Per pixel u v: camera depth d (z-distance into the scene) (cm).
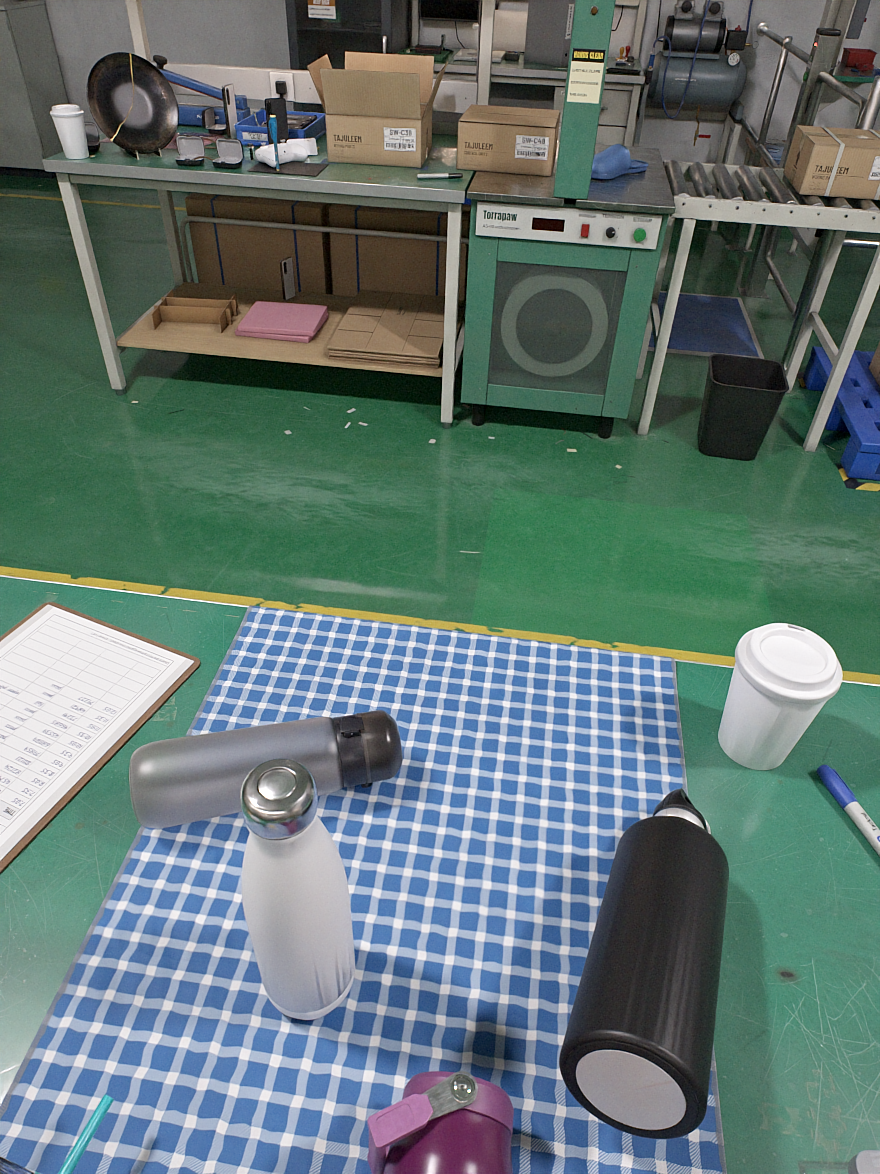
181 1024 58.7
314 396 300.0
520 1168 52.7
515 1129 54.4
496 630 205.3
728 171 269.0
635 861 60.3
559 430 286.4
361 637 90.4
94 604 93.4
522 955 63.5
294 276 337.5
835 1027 60.2
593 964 53.3
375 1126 46.8
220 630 90.7
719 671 88.4
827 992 62.1
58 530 231.5
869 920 66.8
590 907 66.7
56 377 304.8
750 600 217.8
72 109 234.4
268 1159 52.6
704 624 209.8
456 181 237.7
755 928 65.9
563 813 73.6
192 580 216.5
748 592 220.4
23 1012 59.1
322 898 48.9
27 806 71.9
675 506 251.7
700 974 51.8
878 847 70.9
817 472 270.3
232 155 242.8
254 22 479.9
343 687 84.6
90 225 446.8
